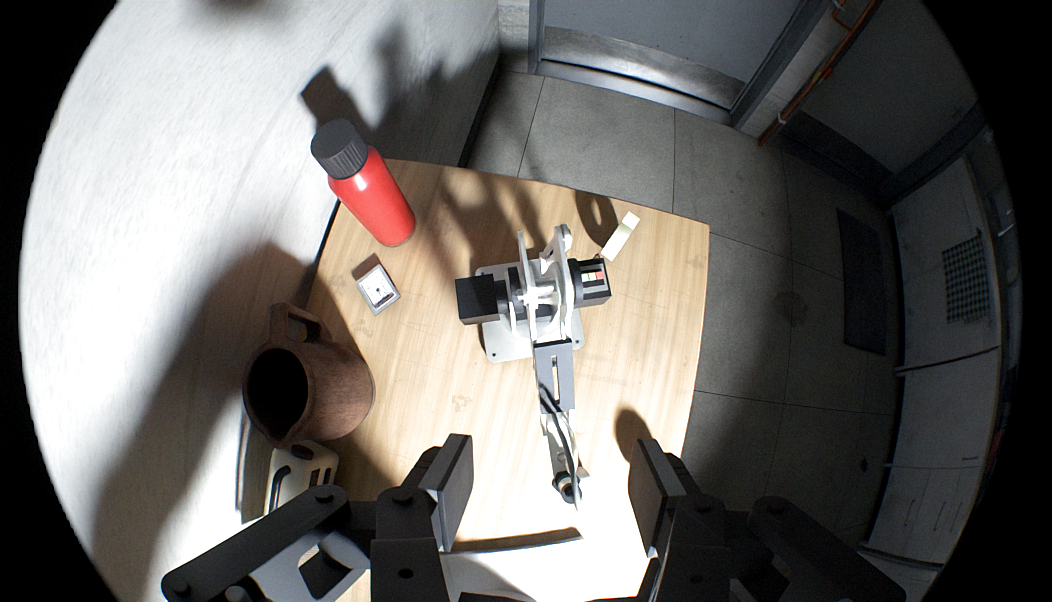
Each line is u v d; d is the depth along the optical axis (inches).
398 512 2.78
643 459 3.98
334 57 16.77
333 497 2.82
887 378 46.97
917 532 22.39
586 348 20.35
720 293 50.30
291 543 2.06
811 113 48.26
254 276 16.03
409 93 28.43
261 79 12.02
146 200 7.87
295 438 12.72
